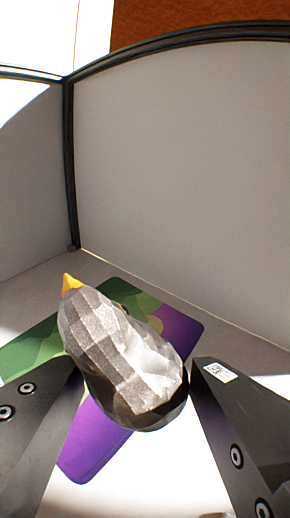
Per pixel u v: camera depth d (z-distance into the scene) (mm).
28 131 410
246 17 619
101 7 294
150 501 141
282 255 316
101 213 601
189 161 354
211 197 363
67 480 155
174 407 60
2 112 319
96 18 320
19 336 374
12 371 297
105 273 636
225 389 58
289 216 278
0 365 300
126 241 586
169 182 406
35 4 173
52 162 529
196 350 395
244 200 322
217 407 51
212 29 161
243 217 339
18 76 287
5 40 207
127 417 55
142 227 519
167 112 323
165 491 155
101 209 592
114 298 529
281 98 189
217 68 218
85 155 526
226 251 396
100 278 609
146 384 58
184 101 290
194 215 407
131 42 1278
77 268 649
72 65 399
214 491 148
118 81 338
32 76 308
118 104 374
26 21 201
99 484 159
